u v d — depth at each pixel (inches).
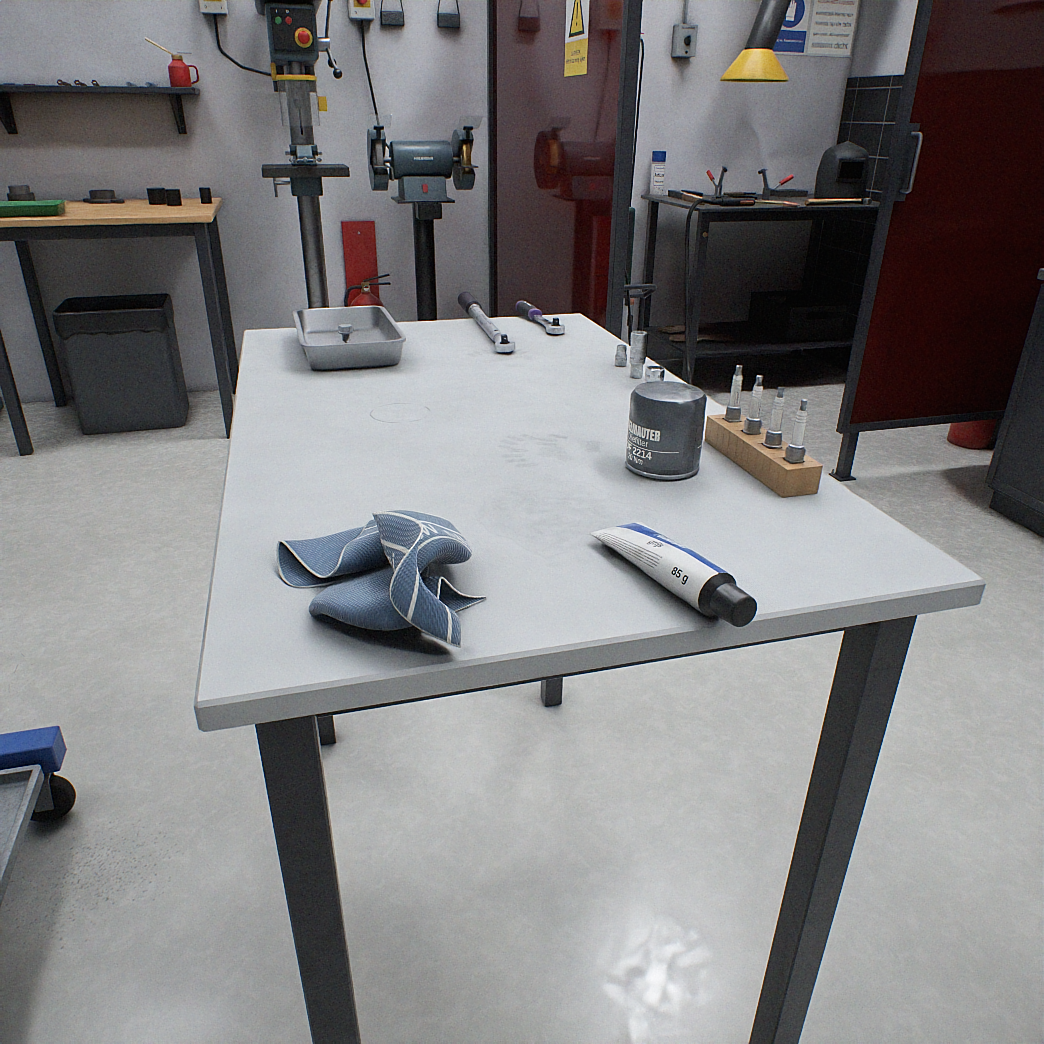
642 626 22.81
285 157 138.05
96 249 136.37
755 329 164.92
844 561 26.32
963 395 115.39
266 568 25.45
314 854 24.28
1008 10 92.45
